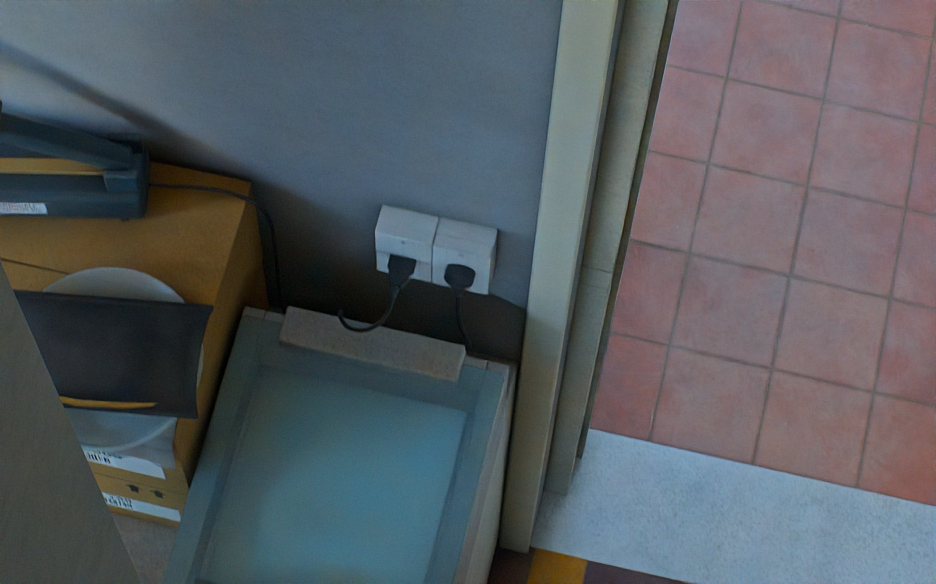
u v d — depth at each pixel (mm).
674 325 4160
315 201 2820
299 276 3065
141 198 2710
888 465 4058
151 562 3039
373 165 2682
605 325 3457
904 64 4383
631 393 4106
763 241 4228
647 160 4290
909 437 4080
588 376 3455
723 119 4328
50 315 2620
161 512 2996
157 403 2600
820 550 3994
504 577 3968
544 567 3976
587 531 4003
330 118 2591
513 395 3267
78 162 2708
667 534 4002
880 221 4248
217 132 2698
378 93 2504
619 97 2606
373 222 2838
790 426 4085
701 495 4031
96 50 2567
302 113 2596
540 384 3184
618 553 3987
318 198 2809
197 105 2642
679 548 3992
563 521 4009
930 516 4021
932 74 4375
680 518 4014
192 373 2617
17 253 2747
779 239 4230
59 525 1709
